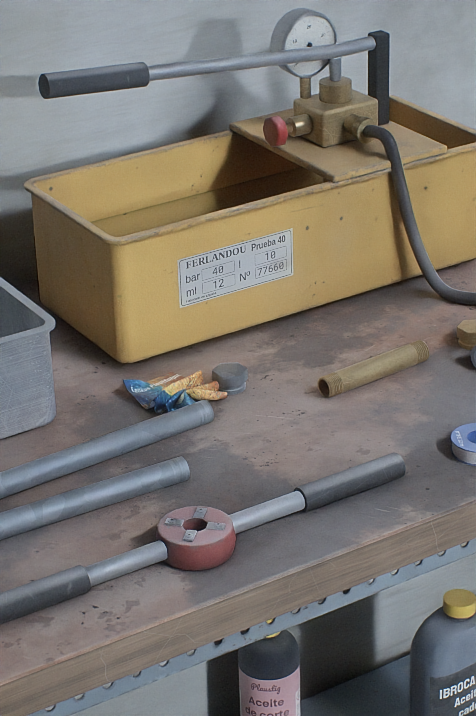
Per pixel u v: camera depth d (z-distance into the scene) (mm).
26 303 1652
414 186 1847
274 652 2205
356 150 1839
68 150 1906
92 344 1799
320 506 1510
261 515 1477
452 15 2117
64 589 1391
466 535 1530
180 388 1691
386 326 1815
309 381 1716
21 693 1332
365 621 2419
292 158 1834
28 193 1899
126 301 1708
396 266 1874
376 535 1474
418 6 2085
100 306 1739
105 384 1723
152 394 1697
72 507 1502
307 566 1441
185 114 1968
